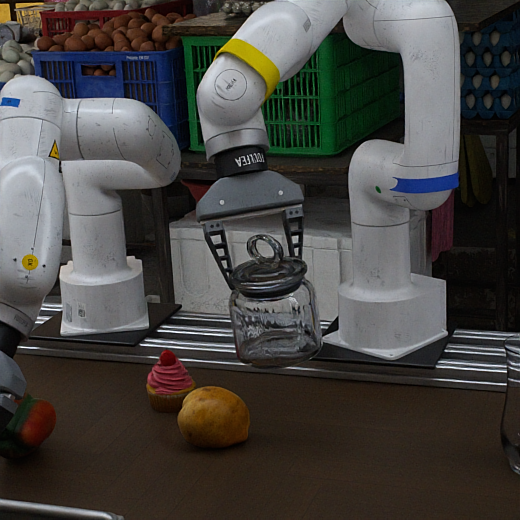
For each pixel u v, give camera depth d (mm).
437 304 1664
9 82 1460
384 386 1616
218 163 1454
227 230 3167
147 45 3117
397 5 1478
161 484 1372
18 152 1421
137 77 3148
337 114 3025
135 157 1551
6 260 1336
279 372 1673
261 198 1443
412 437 1459
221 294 3212
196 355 1708
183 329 1793
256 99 1411
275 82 1415
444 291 1688
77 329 1775
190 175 3092
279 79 1422
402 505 1297
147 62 3125
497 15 2989
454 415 1515
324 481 1360
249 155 1442
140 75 3139
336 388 1618
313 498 1322
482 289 3997
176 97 3180
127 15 3372
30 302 1366
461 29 2804
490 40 3384
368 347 1634
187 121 3244
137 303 1791
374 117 3333
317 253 3070
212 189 1439
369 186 1585
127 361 1748
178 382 1563
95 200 1739
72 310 1774
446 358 1658
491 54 3421
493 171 4703
